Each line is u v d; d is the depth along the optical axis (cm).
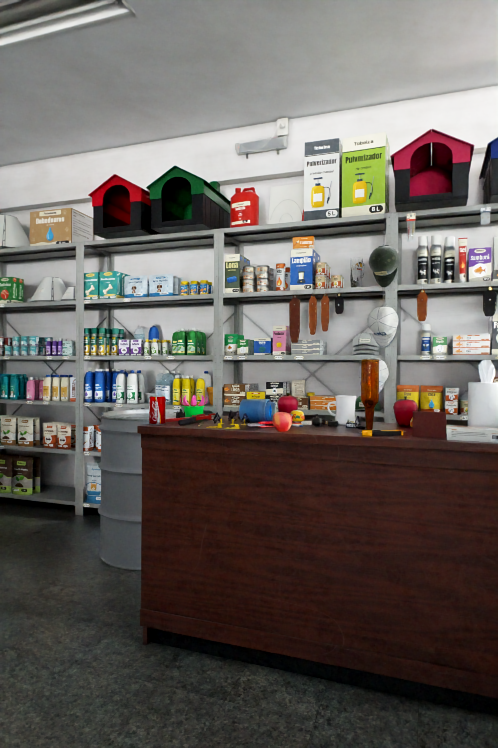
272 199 379.7
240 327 391.3
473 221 331.6
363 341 330.6
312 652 183.5
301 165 364.3
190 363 406.6
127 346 381.6
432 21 263.6
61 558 305.2
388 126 343.9
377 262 308.4
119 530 291.1
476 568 165.7
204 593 198.6
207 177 389.0
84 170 426.7
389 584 175.0
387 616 175.3
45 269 453.7
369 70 306.9
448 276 312.5
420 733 159.9
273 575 189.0
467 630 166.8
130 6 254.4
